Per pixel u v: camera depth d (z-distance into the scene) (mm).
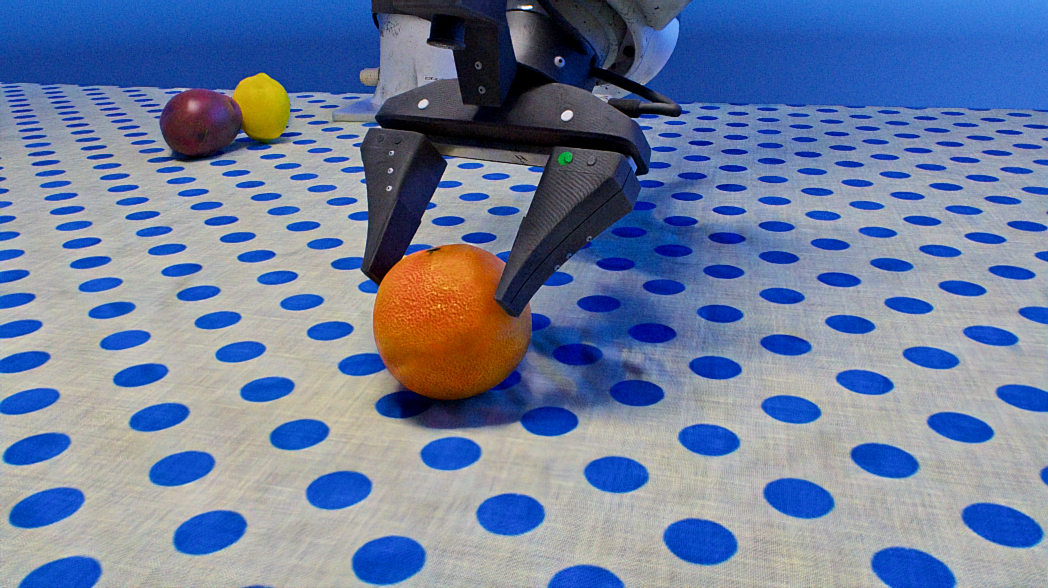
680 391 430
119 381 450
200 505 349
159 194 787
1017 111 1080
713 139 965
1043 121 1021
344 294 556
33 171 873
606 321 510
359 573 310
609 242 643
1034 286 551
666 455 377
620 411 413
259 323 516
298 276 588
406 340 390
